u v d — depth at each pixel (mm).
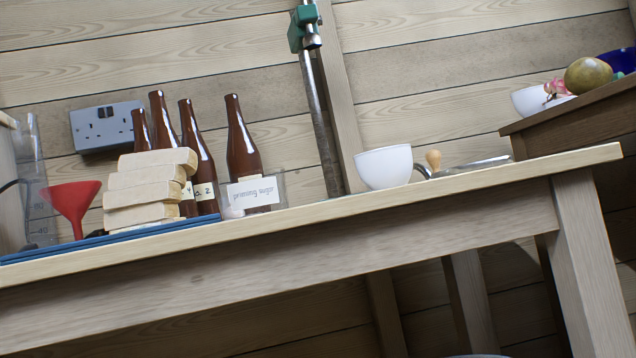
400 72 1430
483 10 1482
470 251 1258
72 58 1319
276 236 773
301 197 1358
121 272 739
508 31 1485
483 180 782
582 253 822
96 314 728
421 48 1445
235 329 1301
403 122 1416
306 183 1363
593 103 1055
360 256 786
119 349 1260
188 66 1355
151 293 741
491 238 816
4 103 1286
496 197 824
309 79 1235
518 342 1393
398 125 1413
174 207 925
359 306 1347
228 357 1292
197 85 1353
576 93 1105
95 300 730
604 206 1467
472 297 1246
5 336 710
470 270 1253
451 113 1437
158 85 1340
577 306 828
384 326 1302
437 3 1466
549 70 1494
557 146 1194
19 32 1308
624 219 1471
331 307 1338
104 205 960
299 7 1128
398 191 763
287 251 772
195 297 748
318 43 1132
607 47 1521
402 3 1452
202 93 1353
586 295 816
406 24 1447
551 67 1491
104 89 1321
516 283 1409
